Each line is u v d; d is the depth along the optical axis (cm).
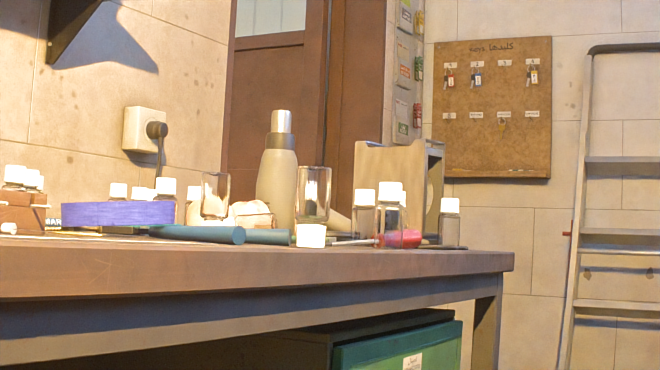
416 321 115.7
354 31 269.0
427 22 295.9
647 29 253.8
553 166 266.6
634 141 253.1
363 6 268.2
